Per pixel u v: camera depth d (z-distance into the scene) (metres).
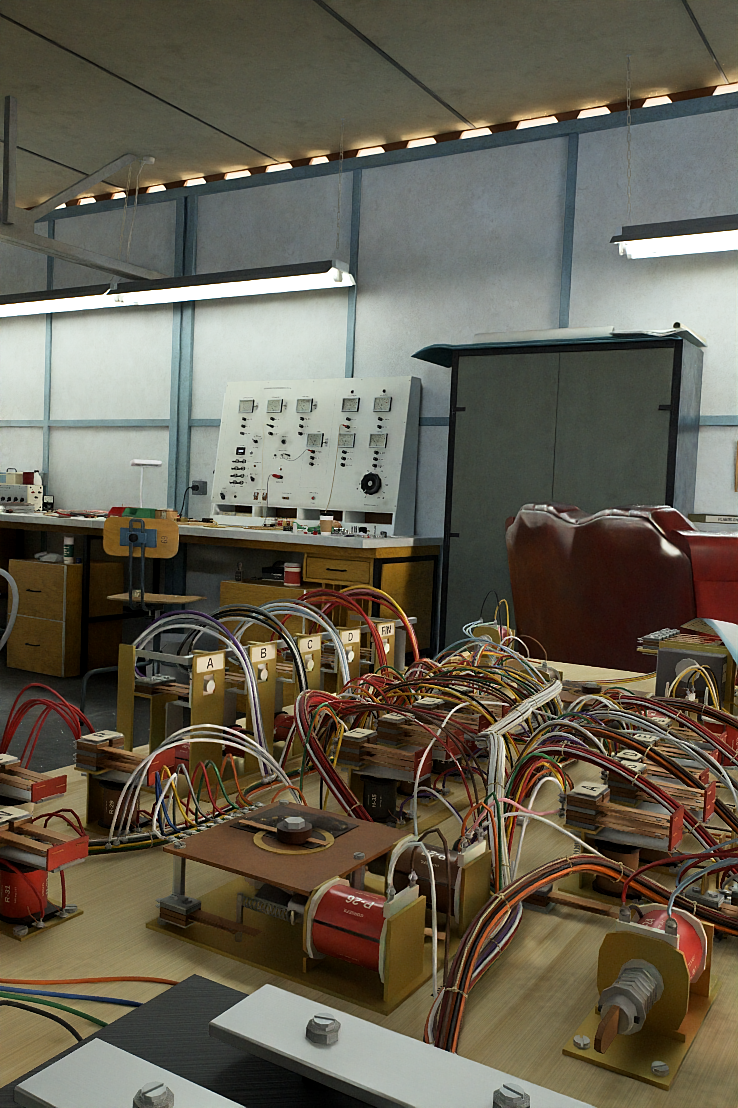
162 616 0.690
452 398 4.488
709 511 4.287
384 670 0.821
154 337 5.991
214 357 5.745
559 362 4.218
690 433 4.144
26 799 0.528
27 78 4.452
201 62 4.208
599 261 4.516
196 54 4.132
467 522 4.464
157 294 5.419
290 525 5.023
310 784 0.683
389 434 4.926
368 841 0.475
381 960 0.389
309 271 4.773
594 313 4.535
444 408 4.958
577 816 0.515
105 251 6.192
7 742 0.607
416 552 4.723
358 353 5.219
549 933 0.462
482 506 4.423
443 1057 0.238
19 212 4.790
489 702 0.687
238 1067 0.250
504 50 3.970
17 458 6.688
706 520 3.858
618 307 4.475
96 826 0.576
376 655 0.847
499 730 0.618
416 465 5.005
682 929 0.397
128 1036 0.262
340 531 4.694
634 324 4.438
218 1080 0.245
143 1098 0.212
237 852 0.453
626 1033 0.353
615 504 4.100
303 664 0.726
